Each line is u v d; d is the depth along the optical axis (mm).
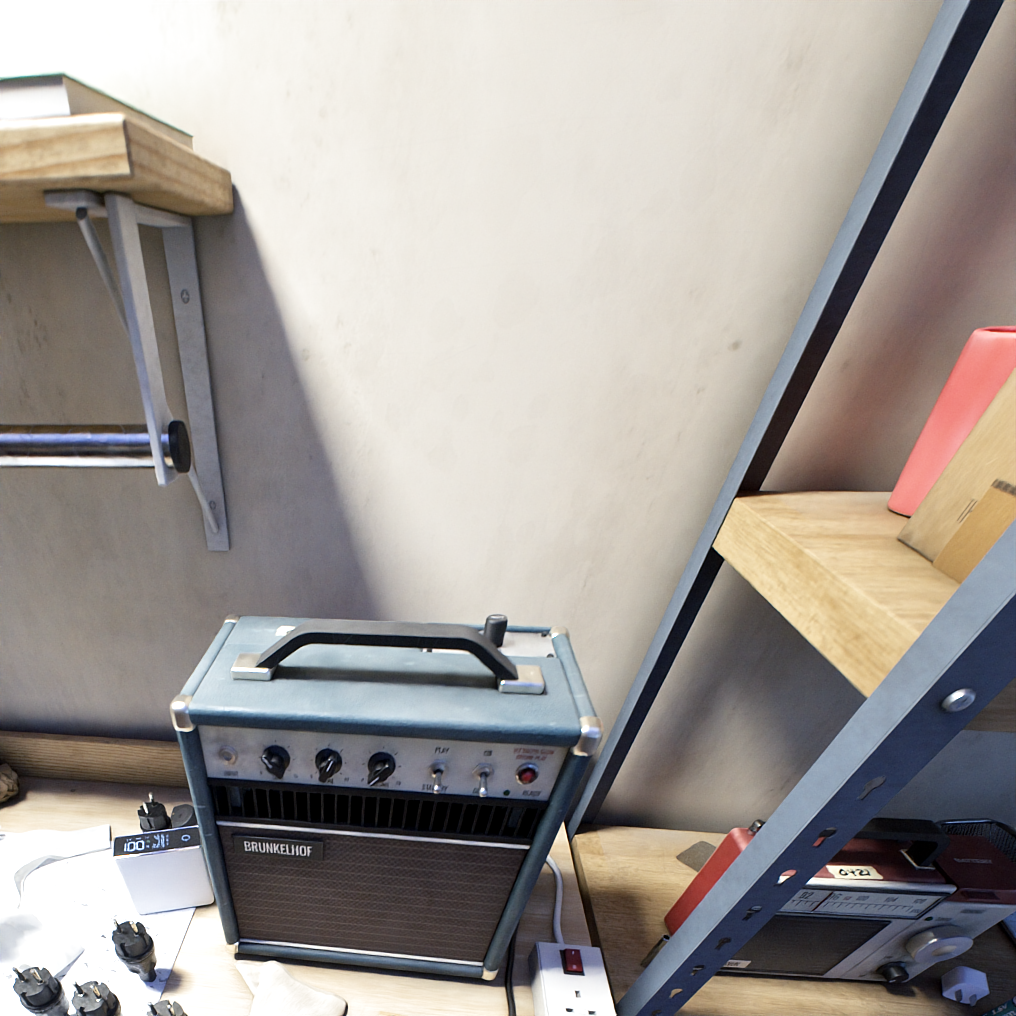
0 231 449
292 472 544
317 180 407
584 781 765
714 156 376
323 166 402
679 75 355
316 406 504
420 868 480
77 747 802
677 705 666
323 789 426
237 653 433
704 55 349
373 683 396
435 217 413
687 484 509
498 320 448
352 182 406
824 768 343
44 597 675
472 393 483
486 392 481
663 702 666
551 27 349
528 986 589
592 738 354
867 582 341
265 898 542
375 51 364
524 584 590
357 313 456
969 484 341
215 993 590
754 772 719
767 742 686
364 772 413
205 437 528
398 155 394
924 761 310
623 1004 573
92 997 491
